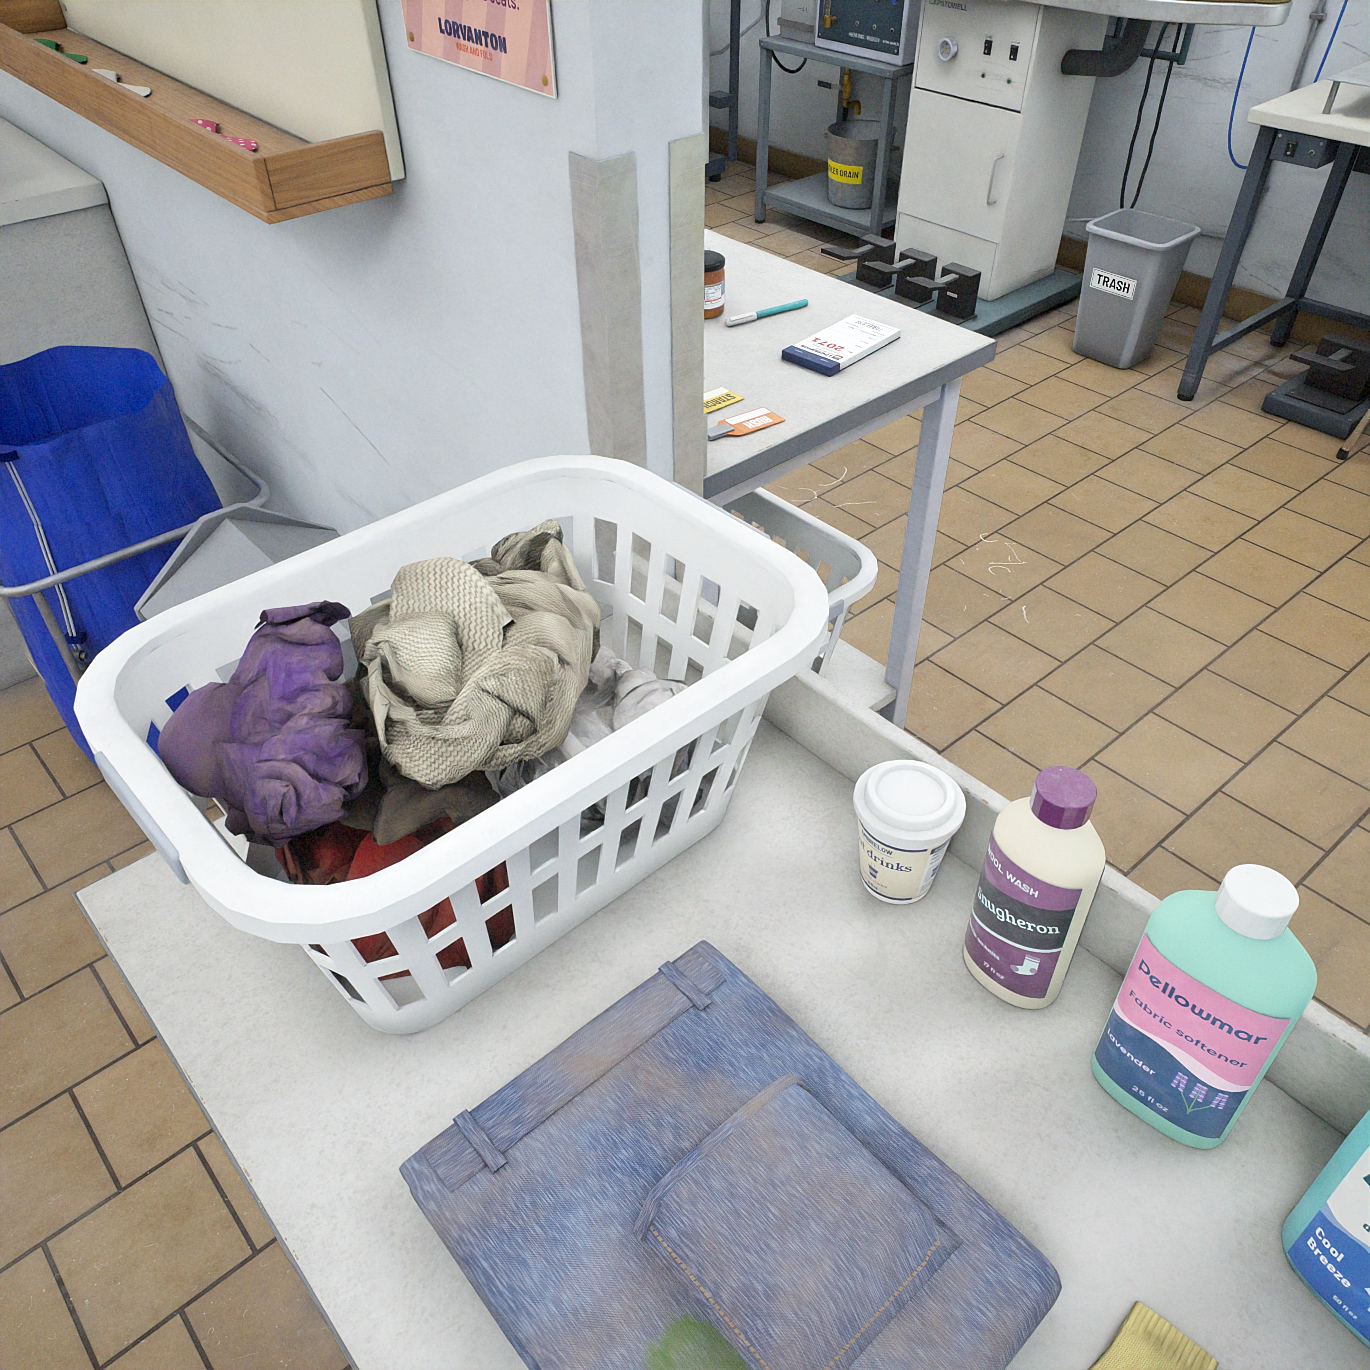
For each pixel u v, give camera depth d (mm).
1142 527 2797
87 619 1891
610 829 841
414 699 815
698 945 862
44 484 1745
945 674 2388
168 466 1863
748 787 1041
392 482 1652
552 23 948
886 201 4241
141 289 2162
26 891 1982
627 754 737
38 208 1996
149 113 1273
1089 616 2532
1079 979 883
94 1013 1797
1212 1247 733
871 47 3760
